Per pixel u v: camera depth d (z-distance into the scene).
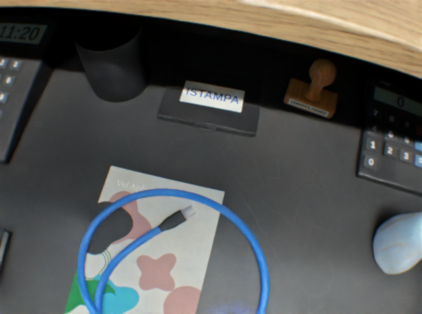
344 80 0.454
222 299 0.327
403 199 0.377
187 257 0.345
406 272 0.336
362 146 0.397
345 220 0.366
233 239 0.356
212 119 0.402
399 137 0.403
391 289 0.327
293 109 0.429
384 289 0.328
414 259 0.287
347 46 0.183
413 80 0.448
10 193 0.369
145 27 0.488
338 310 0.320
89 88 0.437
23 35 0.421
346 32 0.175
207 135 0.410
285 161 0.397
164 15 0.196
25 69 0.406
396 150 0.395
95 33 0.403
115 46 0.439
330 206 0.373
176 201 0.372
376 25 0.171
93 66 0.366
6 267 0.329
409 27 0.173
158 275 0.336
